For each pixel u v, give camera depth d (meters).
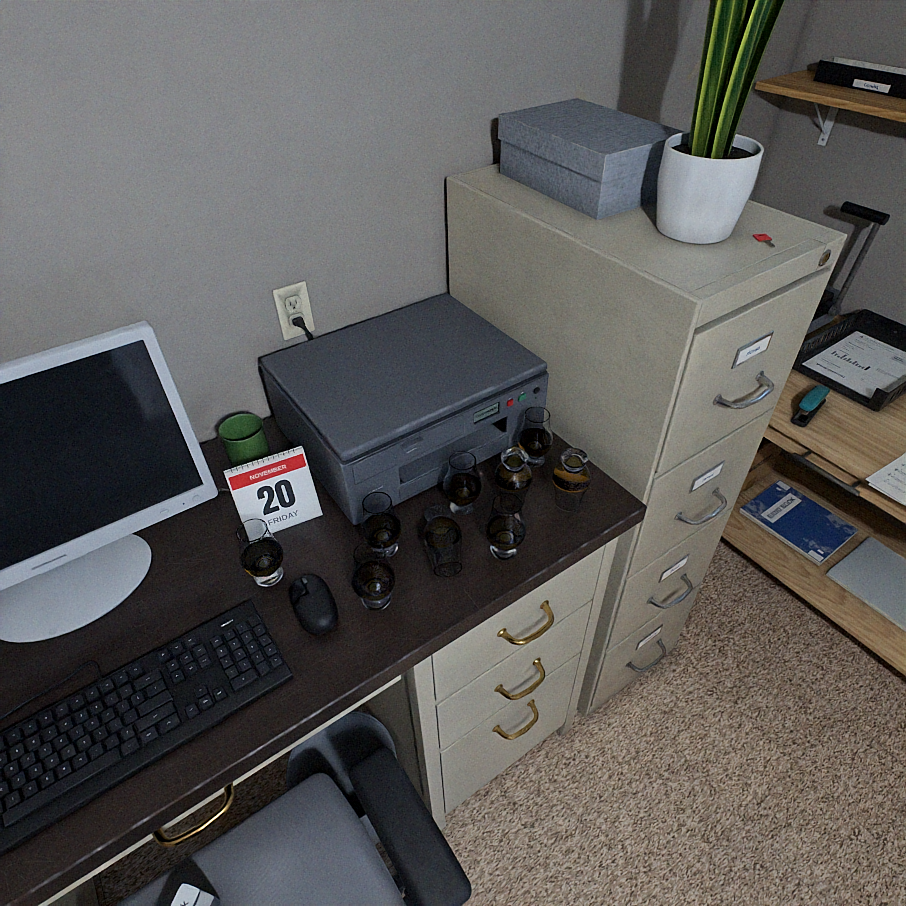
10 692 0.868
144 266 1.064
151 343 0.825
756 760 1.680
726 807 1.597
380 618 0.946
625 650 1.618
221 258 1.132
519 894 1.467
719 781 1.643
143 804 0.759
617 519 1.084
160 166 0.995
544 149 1.135
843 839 1.540
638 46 1.412
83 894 1.354
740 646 1.928
